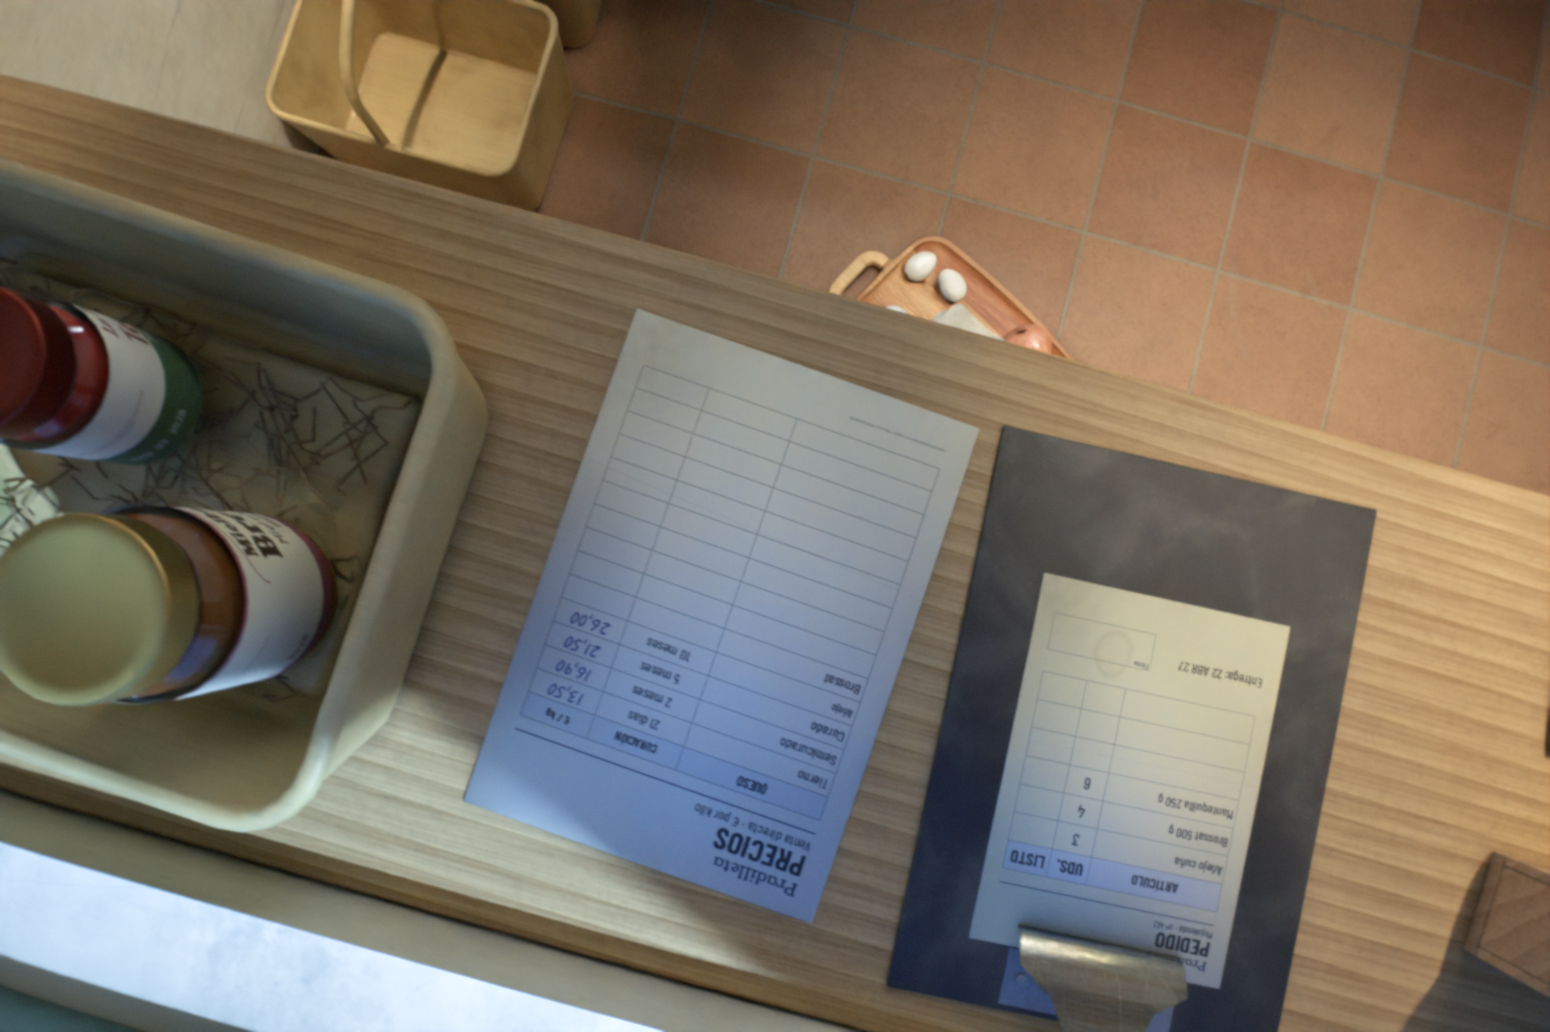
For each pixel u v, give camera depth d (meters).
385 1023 0.379
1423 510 0.435
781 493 0.430
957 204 1.314
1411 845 0.429
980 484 0.433
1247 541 0.430
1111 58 1.326
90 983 0.378
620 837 0.422
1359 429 1.310
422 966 0.381
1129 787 0.424
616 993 0.401
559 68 1.200
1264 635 0.428
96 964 0.378
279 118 1.197
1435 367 1.315
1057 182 1.317
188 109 1.034
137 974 0.379
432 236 0.433
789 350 0.434
